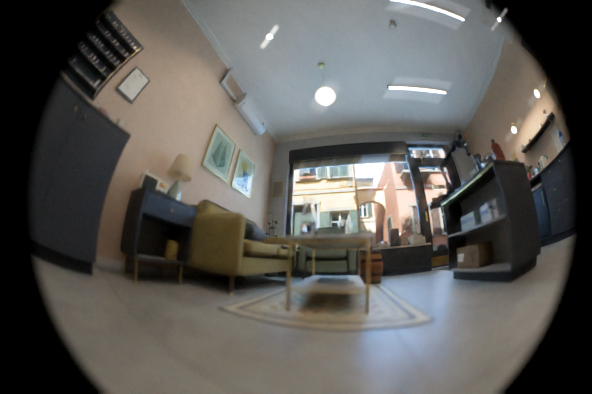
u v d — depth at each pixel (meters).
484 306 0.331
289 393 0.188
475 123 2.025
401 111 2.670
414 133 3.021
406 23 1.030
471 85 1.466
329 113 3.006
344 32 1.433
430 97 2.145
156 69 0.843
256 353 0.344
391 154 3.040
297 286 0.844
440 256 2.293
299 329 0.554
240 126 2.421
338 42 1.604
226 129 2.086
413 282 1.397
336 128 3.403
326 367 0.289
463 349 0.177
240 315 0.648
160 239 1.104
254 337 0.448
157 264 1.043
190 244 1.103
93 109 0.292
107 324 0.153
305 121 3.255
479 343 0.154
